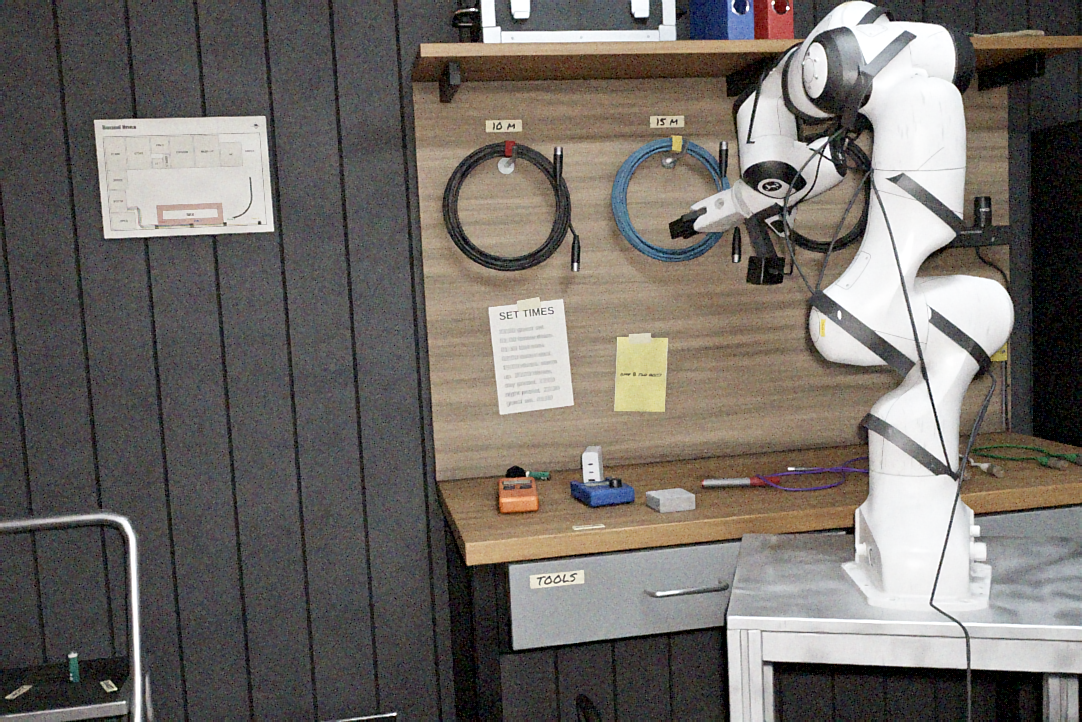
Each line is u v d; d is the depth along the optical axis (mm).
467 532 1613
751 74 1942
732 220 1882
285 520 1992
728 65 1951
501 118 1992
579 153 2026
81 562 1929
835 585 1339
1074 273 2109
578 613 1593
